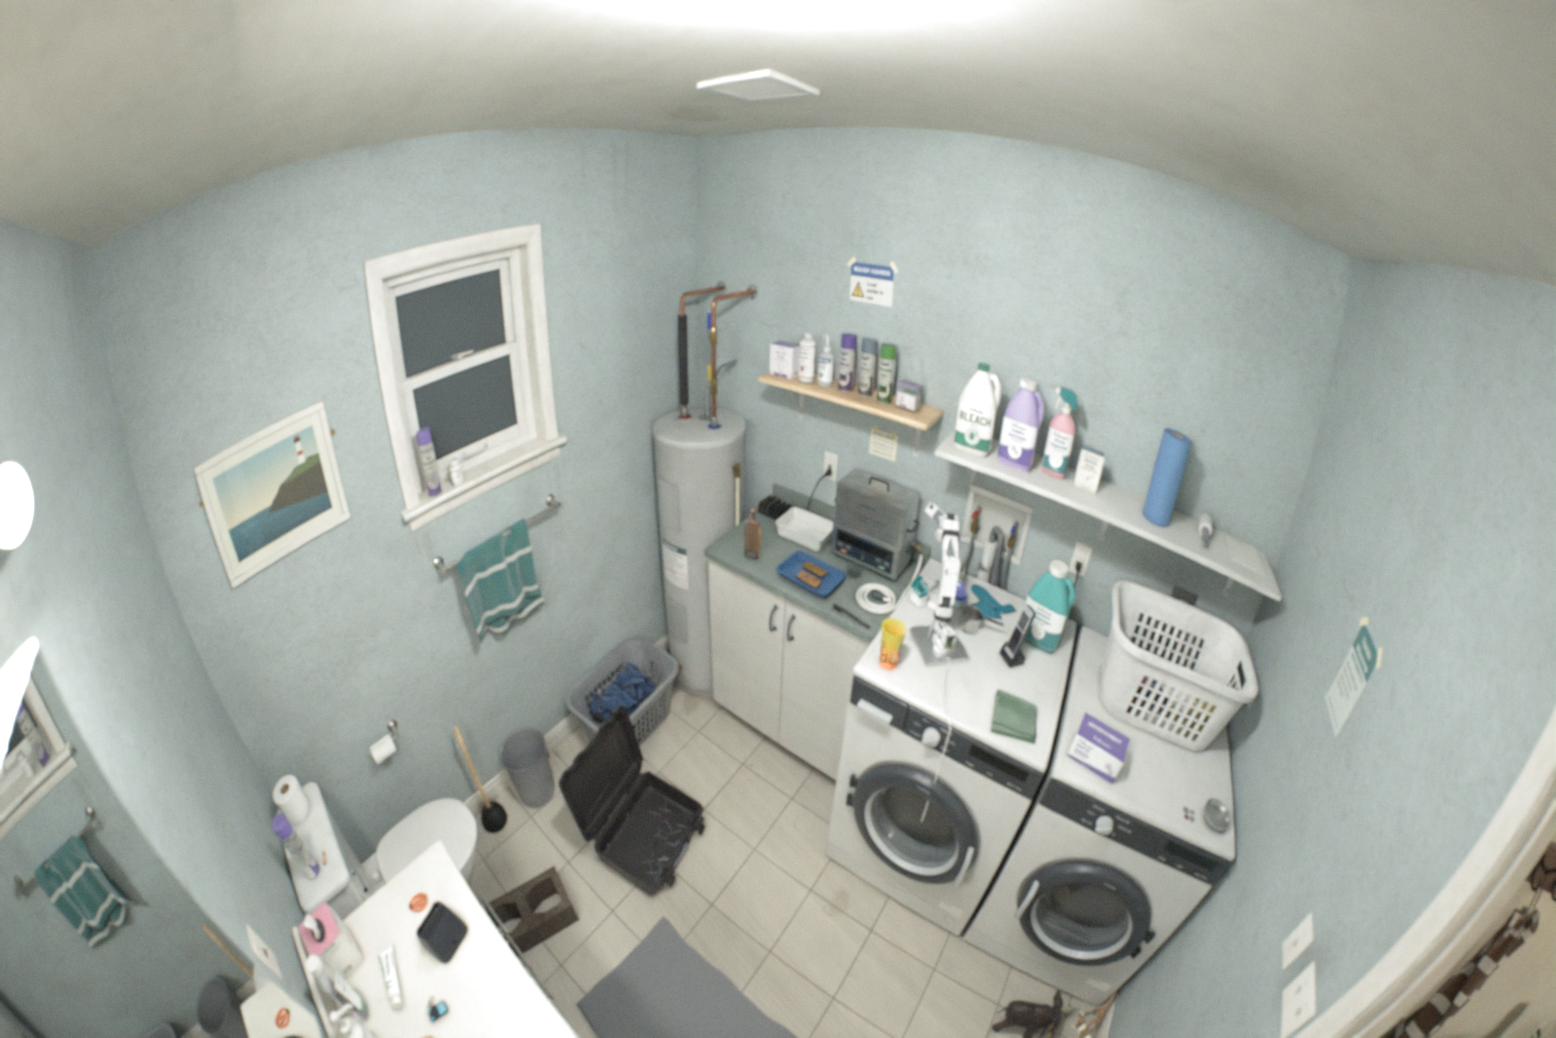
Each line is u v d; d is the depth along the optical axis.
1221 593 1.518
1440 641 0.392
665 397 2.622
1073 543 1.875
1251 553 1.340
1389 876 0.374
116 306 0.523
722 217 2.338
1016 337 1.757
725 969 1.764
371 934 0.943
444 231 1.435
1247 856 0.976
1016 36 0.646
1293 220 0.905
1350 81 0.224
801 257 2.178
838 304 2.158
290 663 1.295
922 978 1.723
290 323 1.072
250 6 0.225
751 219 2.251
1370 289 0.732
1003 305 1.744
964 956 1.779
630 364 2.364
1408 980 0.222
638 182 2.058
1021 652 1.697
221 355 0.892
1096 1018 1.394
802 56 0.974
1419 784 0.368
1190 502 1.518
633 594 2.819
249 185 0.805
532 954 1.707
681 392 2.467
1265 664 1.254
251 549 1.107
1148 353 1.465
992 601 1.963
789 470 2.637
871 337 2.123
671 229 2.308
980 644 1.771
